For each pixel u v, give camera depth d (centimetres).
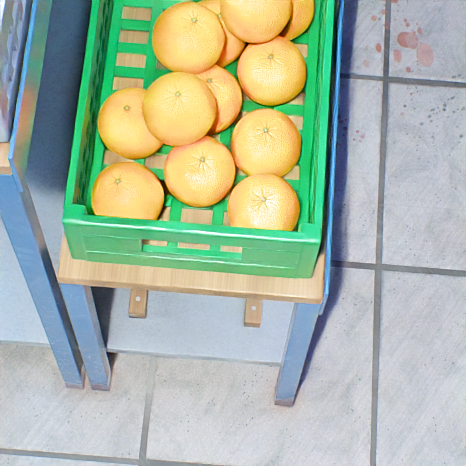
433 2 189.5
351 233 174.2
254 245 116.8
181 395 164.6
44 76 169.8
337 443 162.5
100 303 157.2
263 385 165.4
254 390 165.1
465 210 176.0
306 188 127.6
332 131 130.1
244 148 122.7
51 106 168.1
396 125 181.1
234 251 125.4
